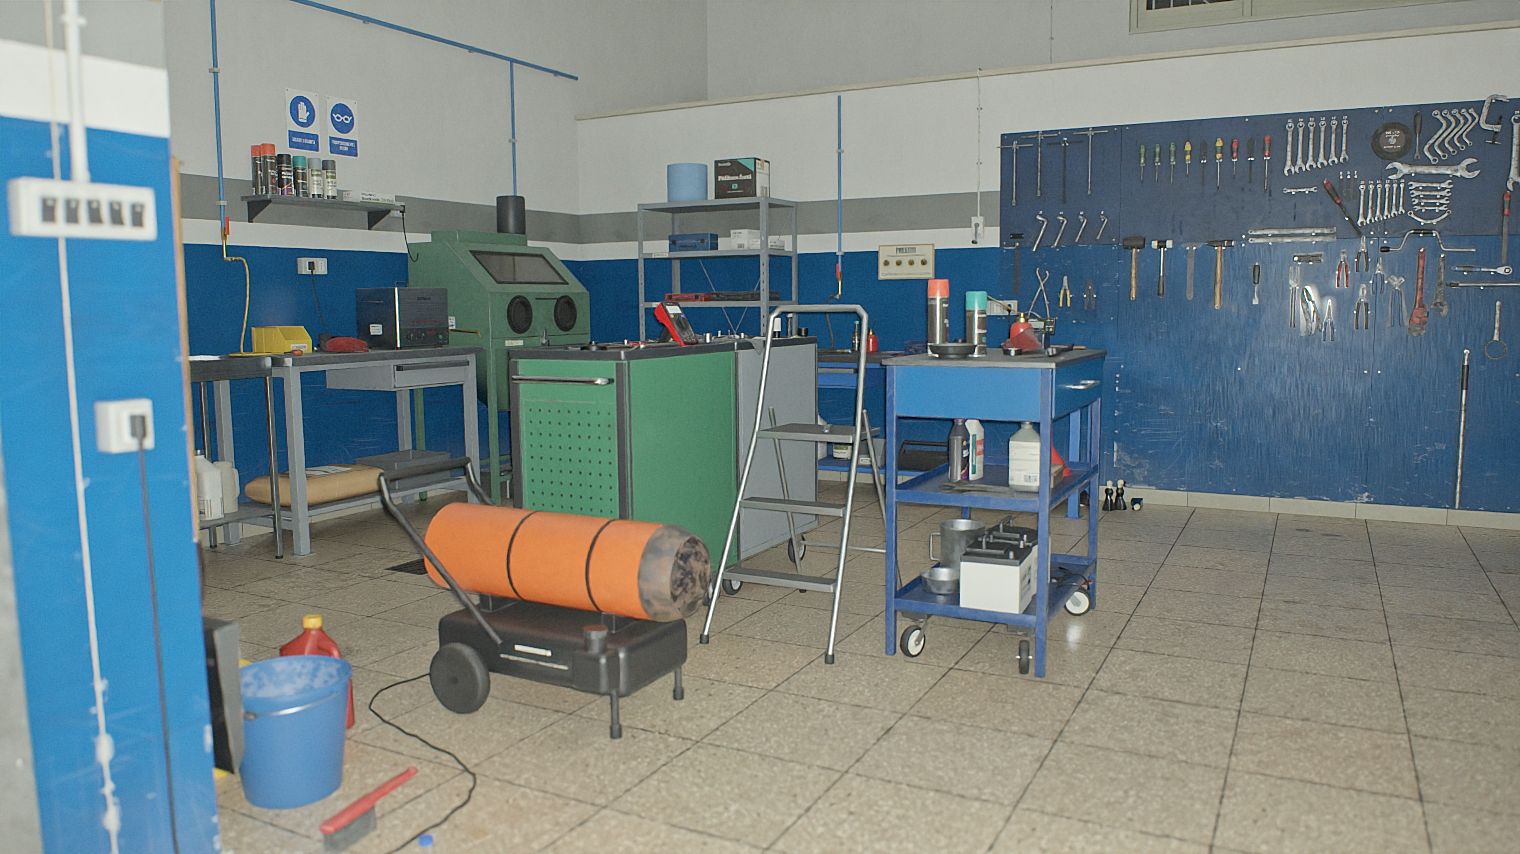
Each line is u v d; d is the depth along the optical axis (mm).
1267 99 5258
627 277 7149
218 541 4944
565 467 3354
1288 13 6736
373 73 5648
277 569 4455
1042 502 3001
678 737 2698
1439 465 5056
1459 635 3402
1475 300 4916
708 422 3659
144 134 1779
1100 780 2421
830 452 6585
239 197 4977
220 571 4423
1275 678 3052
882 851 2121
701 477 3634
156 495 1830
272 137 5119
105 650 1758
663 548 2664
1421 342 5039
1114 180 5626
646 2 7867
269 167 4916
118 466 1767
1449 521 5061
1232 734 2663
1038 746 2615
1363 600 3826
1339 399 5232
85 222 1657
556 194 7055
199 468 4401
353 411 5642
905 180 6181
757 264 6685
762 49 8436
